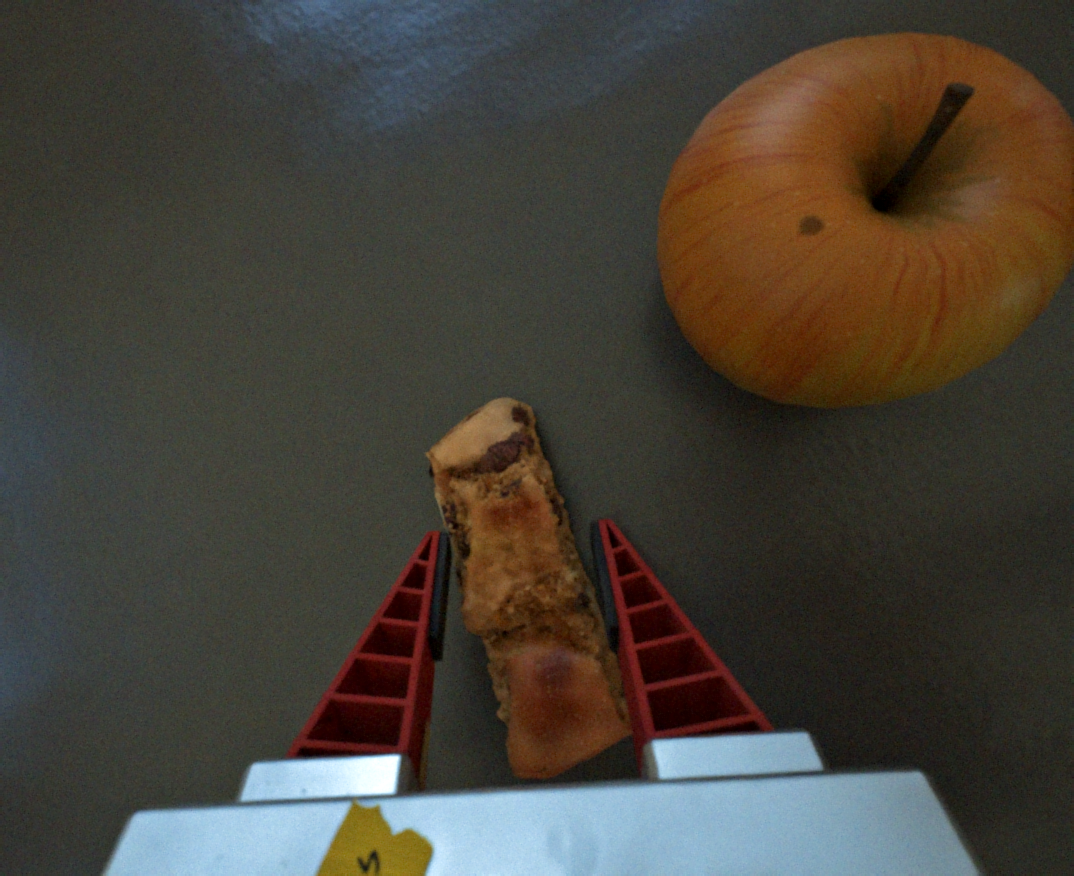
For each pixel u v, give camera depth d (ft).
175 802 0.583
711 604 0.514
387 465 0.576
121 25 0.678
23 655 0.627
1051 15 0.509
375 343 0.590
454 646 0.549
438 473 0.509
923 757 0.476
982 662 0.475
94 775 0.600
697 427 0.529
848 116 0.334
